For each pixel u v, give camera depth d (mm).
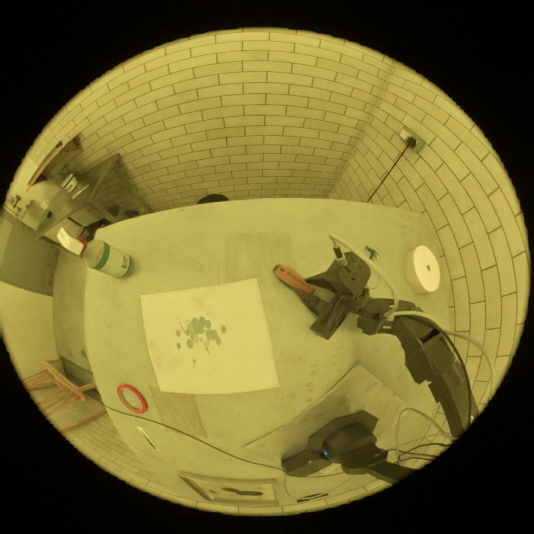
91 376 939
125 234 382
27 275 611
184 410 264
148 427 227
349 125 642
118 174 751
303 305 343
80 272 1286
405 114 272
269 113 615
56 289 1192
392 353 310
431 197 415
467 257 288
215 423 258
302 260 370
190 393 280
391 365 300
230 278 355
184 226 388
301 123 687
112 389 254
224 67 246
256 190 1378
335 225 398
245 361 309
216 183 1228
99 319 312
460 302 324
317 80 333
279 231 388
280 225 392
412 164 442
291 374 302
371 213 418
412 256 344
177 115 523
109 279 345
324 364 308
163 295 340
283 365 308
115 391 254
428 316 119
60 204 520
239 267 362
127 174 857
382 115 418
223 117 617
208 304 339
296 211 405
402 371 292
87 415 444
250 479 167
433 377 83
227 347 316
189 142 763
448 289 397
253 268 362
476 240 230
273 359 311
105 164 589
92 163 573
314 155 970
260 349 316
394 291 112
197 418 259
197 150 849
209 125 661
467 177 175
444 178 298
